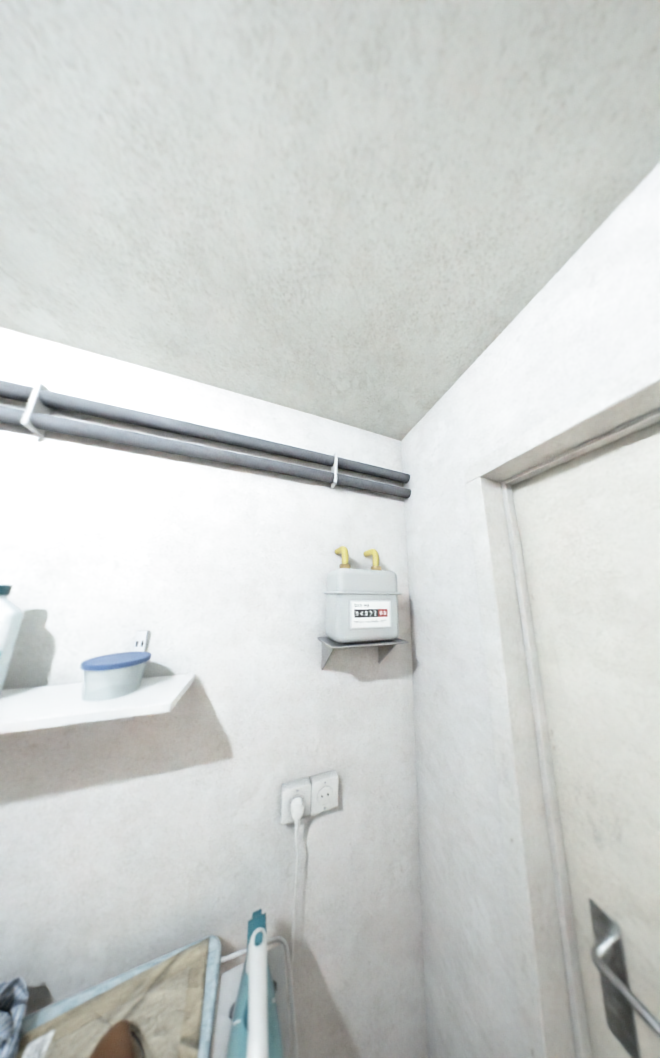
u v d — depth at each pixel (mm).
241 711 627
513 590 577
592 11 256
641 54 277
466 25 266
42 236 437
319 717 698
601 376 406
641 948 362
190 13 261
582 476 495
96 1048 345
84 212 409
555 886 452
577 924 435
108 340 630
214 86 303
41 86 301
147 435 633
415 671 830
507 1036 447
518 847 450
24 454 562
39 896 438
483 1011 495
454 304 546
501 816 487
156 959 459
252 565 714
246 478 759
